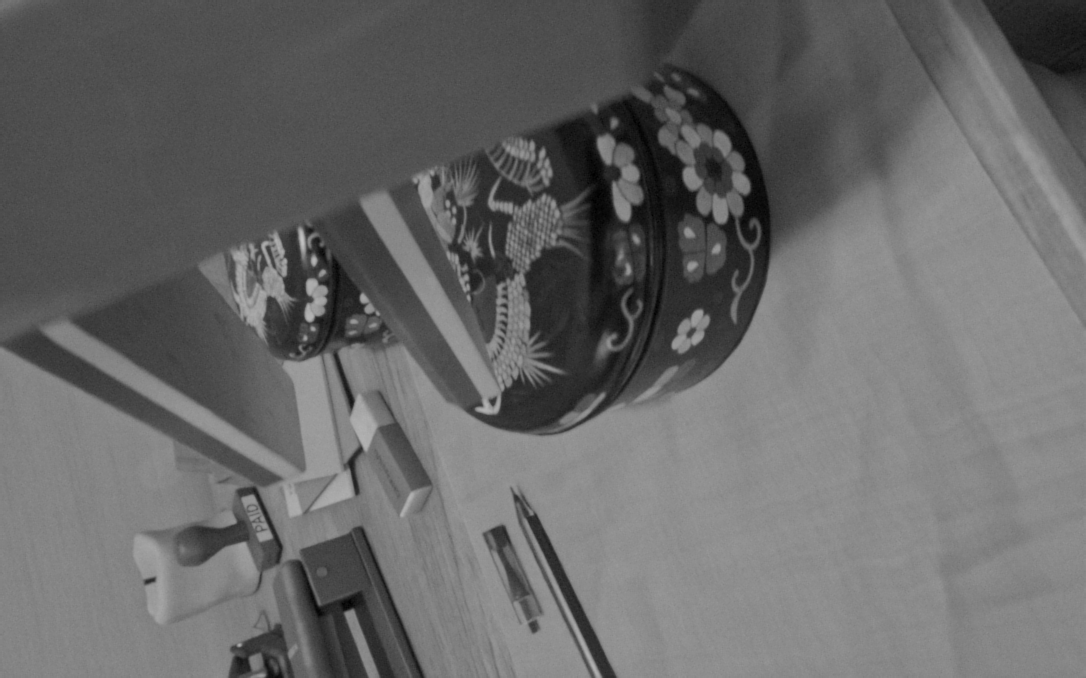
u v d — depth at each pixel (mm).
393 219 77
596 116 150
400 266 83
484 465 299
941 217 150
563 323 160
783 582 194
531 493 276
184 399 91
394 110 54
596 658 252
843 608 182
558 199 155
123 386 85
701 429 207
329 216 74
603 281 151
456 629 340
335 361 401
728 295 175
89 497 622
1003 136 141
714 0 183
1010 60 152
